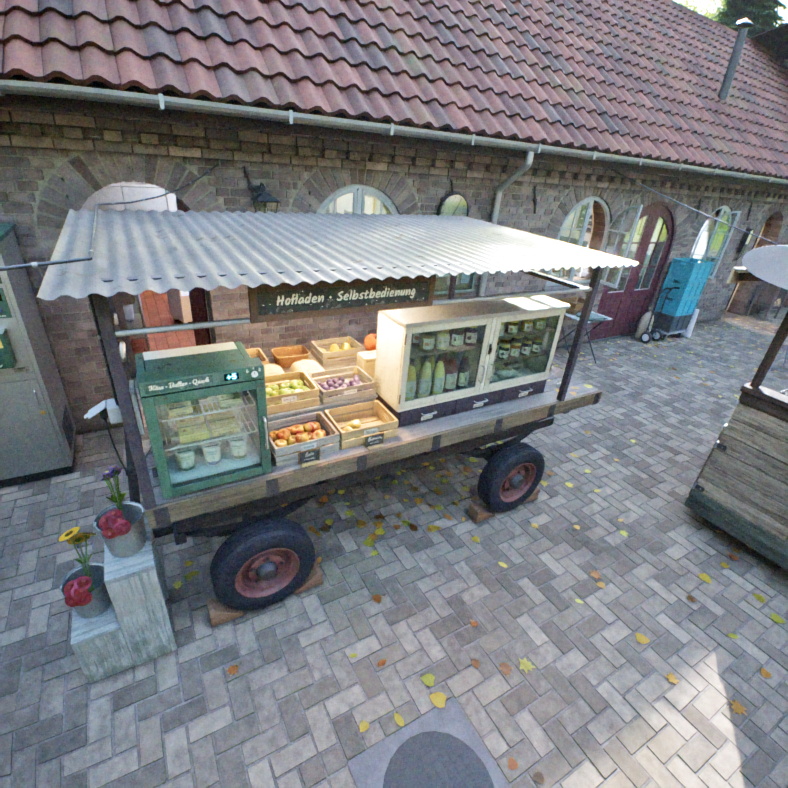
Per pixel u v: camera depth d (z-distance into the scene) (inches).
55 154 124.42
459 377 113.74
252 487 85.77
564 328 275.72
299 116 132.74
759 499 125.32
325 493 143.69
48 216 130.04
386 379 106.69
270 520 99.16
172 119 122.40
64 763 75.73
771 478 121.89
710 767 82.43
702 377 256.36
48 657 91.54
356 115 143.97
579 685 94.75
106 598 86.58
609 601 114.51
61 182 127.86
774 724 89.62
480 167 191.45
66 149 125.30
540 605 112.13
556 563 124.63
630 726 88.19
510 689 93.17
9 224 123.63
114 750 78.38
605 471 165.89
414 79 167.10
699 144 248.98
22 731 79.26
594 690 94.03
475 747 83.13
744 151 277.03
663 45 297.87
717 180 260.59
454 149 168.50
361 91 150.61
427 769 79.46
